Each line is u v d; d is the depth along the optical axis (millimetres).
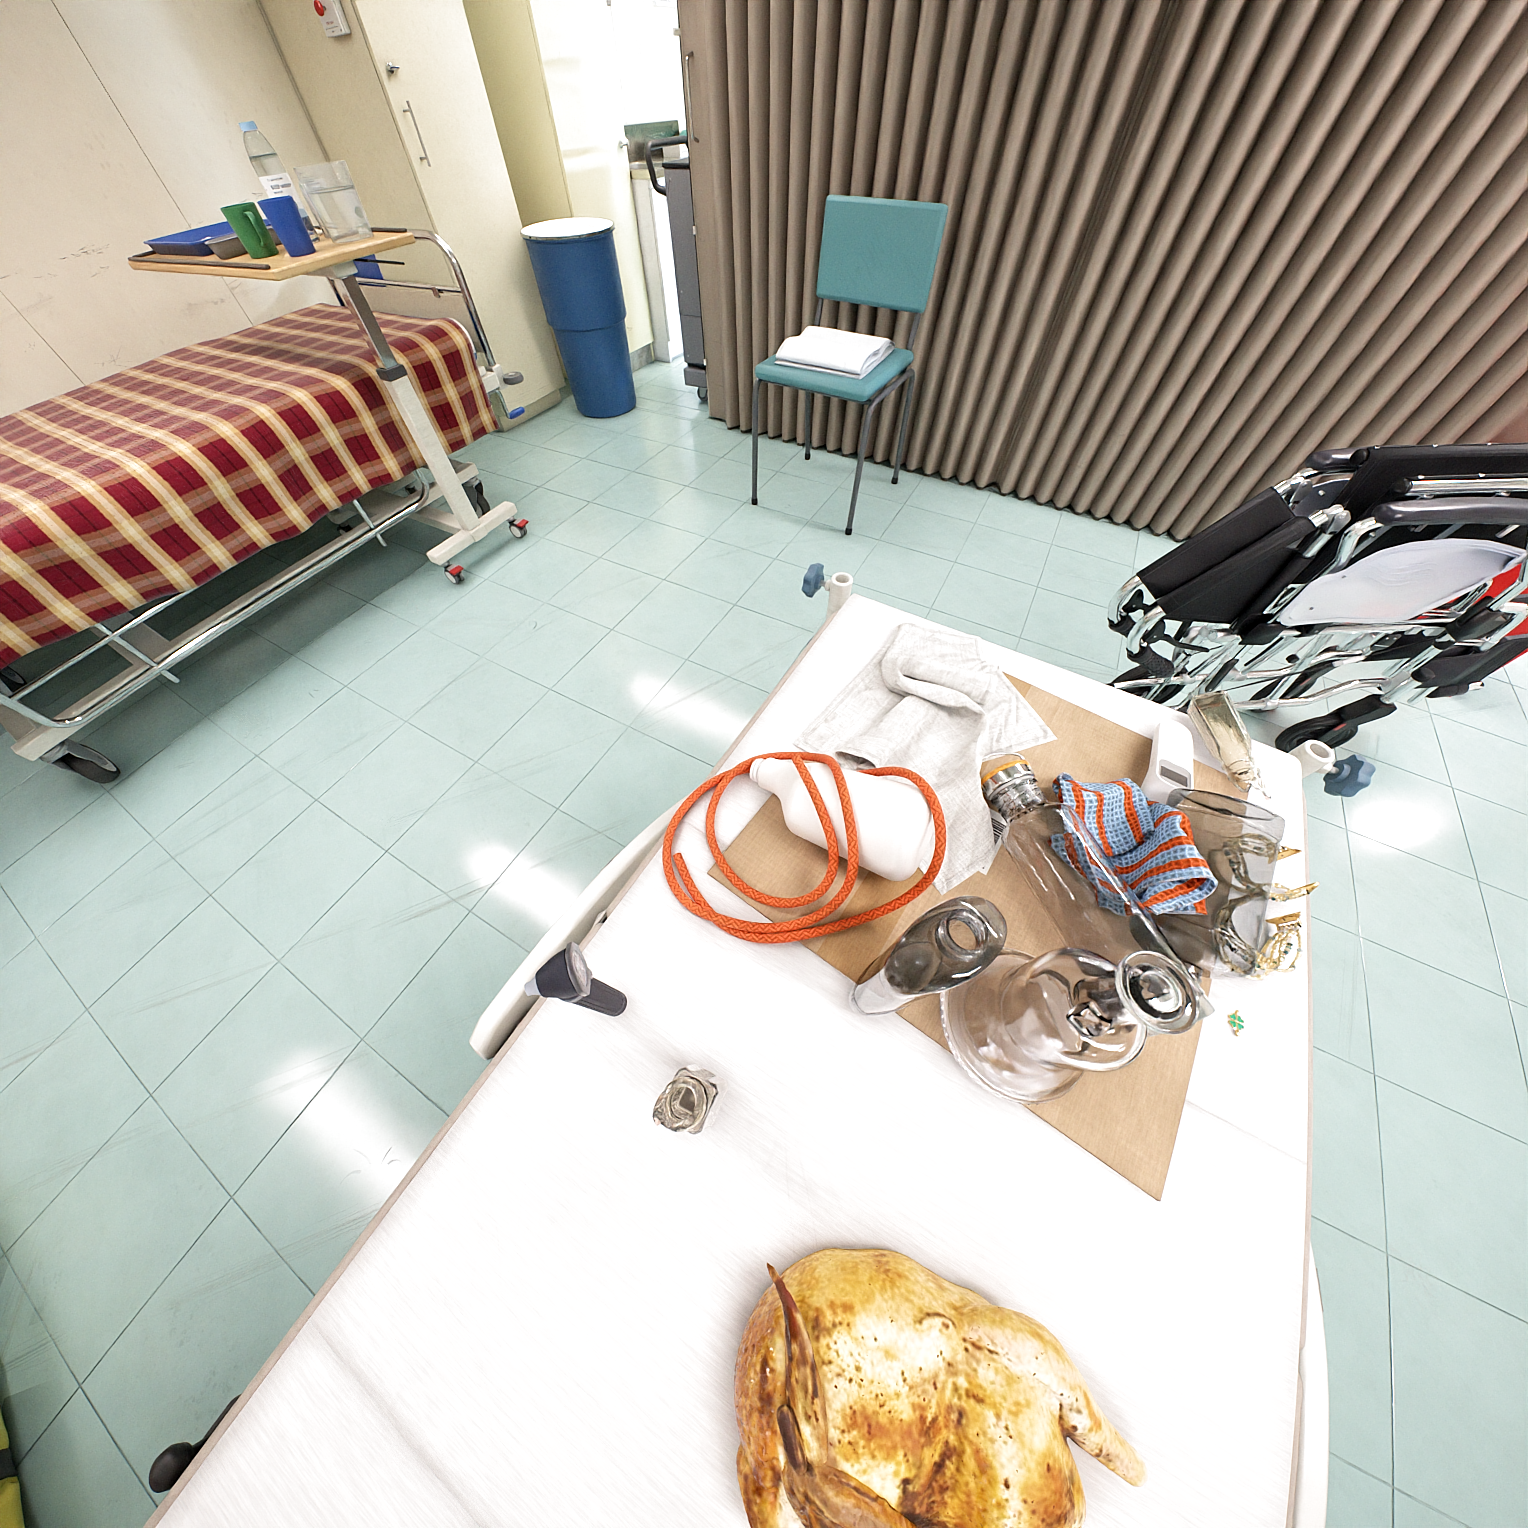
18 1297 683
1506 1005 902
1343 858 1089
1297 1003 410
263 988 963
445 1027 925
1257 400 1423
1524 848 1090
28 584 940
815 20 1287
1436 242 1047
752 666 1455
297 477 1277
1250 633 875
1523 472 726
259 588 1372
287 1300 702
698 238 1867
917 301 1528
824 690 622
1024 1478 229
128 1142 810
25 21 1072
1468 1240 710
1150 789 491
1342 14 895
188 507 1107
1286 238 1165
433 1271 323
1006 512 1917
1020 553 1761
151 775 1263
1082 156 1257
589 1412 285
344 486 1375
